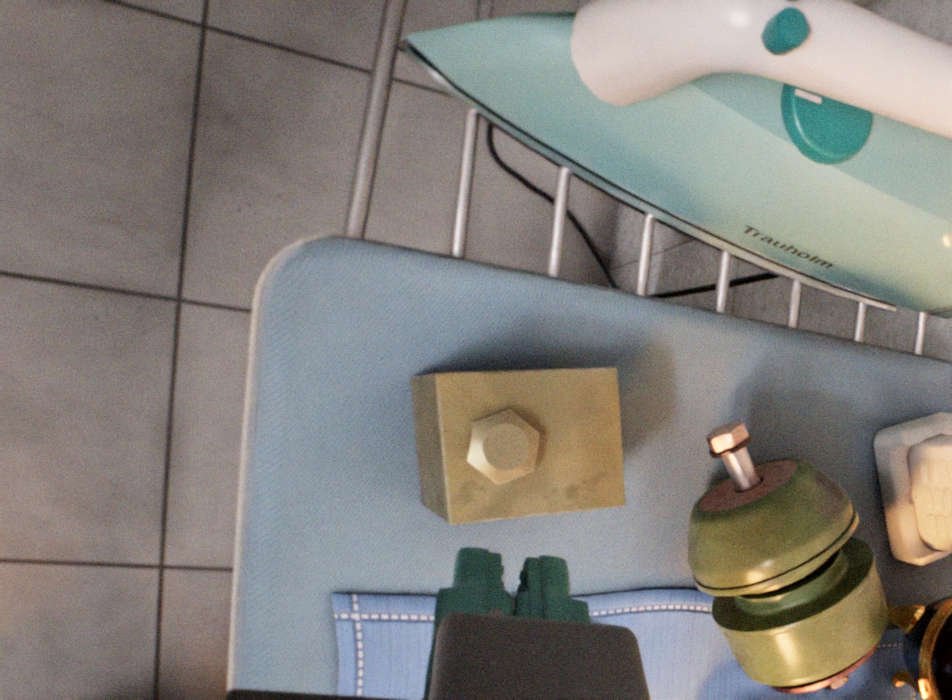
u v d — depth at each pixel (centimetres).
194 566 101.0
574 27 31.4
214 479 100.9
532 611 20.6
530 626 14.2
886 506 47.3
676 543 41.7
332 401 33.4
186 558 100.5
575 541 39.2
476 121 36.4
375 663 35.2
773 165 36.1
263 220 99.9
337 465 33.8
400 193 107.1
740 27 27.9
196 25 93.8
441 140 108.6
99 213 91.8
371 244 33.9
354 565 34.6
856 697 48.1
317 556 33.9
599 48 30.6
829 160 36.2
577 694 13.0
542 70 32.6
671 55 29.2
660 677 42.0
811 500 36.9
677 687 42.5
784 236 40.0
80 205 90.8
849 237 39.9
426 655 36.2
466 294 35.4
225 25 95.2
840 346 45.3
